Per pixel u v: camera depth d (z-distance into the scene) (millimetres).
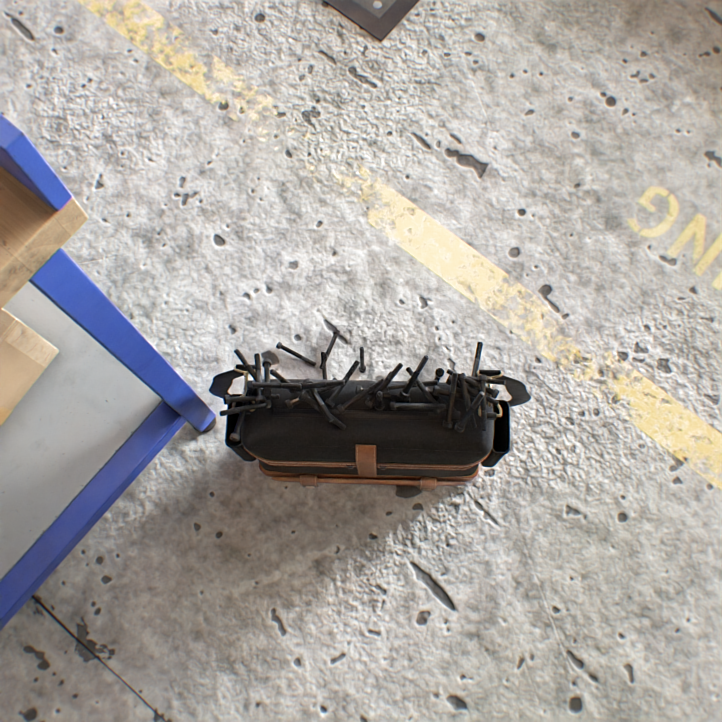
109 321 945
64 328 1395
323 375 1542
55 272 794
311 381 1235
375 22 1727
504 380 1213
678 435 1508
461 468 1297
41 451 1345
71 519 1318
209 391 1399
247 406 1212
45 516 1320
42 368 1367
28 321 1400
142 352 1071
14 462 1342
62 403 1364
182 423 1379
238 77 1706
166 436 1357
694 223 1606
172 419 1353
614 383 1534
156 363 1131
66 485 1331
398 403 1224
